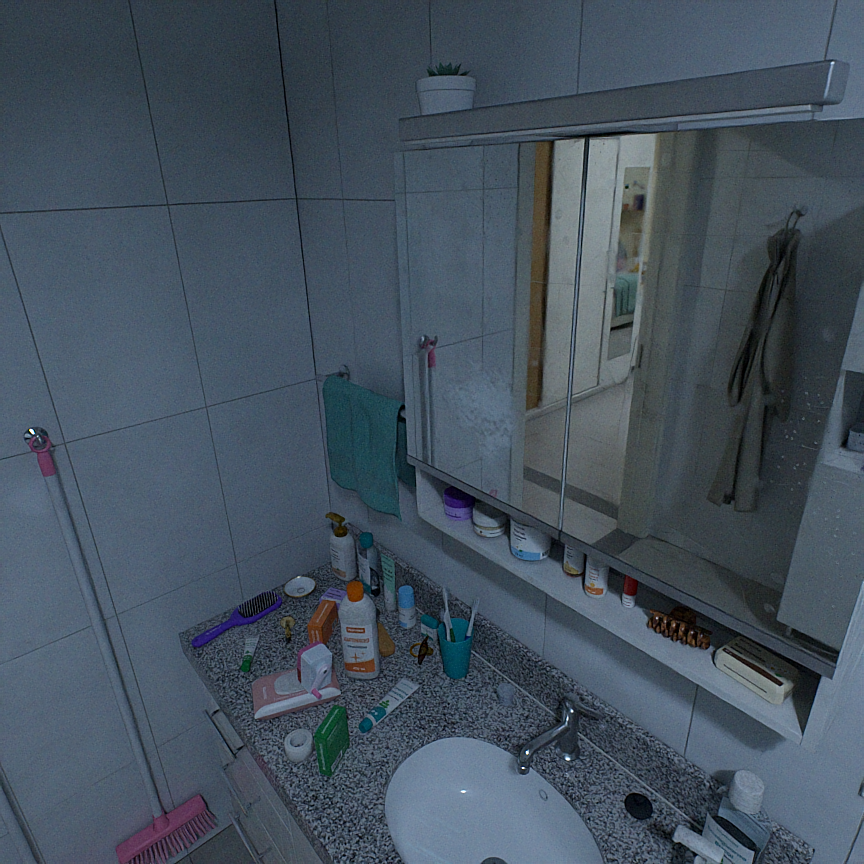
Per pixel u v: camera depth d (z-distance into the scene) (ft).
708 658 2.645
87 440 4.163
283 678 4.059
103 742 4.902
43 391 3.902
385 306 4.167
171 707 5.234
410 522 4.724
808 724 2.237
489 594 4.192
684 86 1.683
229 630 4.709
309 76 4.087
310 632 4.463
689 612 2.771
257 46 4.154
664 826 3.222
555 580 3.175
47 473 3.916
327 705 4.017
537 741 3.336
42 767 4.624
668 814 3.282
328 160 4.194
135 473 4.446
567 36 2.597
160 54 3.793
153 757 5.260
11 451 3.881
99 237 3.861
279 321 4.857
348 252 4.325
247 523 5.205
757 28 2.065
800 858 2.791
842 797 2.622
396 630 4.662
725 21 2.131
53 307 3.805
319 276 4.723
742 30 2.100
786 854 2.843
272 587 5.582
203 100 4.029
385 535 5.094
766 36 2.052
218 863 5.761
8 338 3.697
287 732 3.829
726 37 2.143
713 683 2.516
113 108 3.712
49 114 3.516
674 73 2.309
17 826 4.467
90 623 4.548
